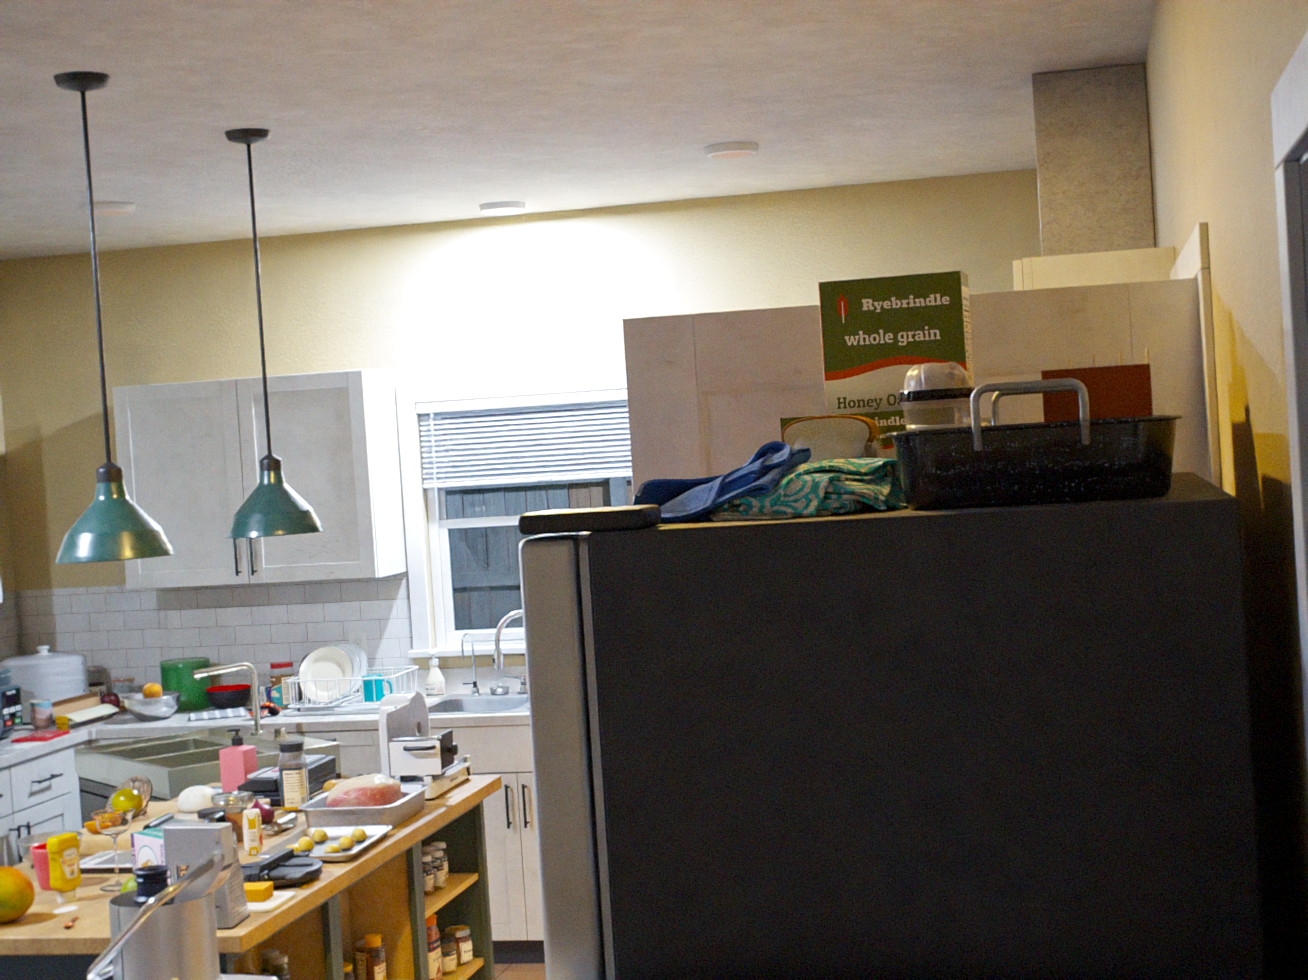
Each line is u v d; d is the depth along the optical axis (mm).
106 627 8041
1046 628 2010
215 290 7887
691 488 2297
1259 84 2058
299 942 4590
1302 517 1738
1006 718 2022
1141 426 2044
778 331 3182
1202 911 1989
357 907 5176
